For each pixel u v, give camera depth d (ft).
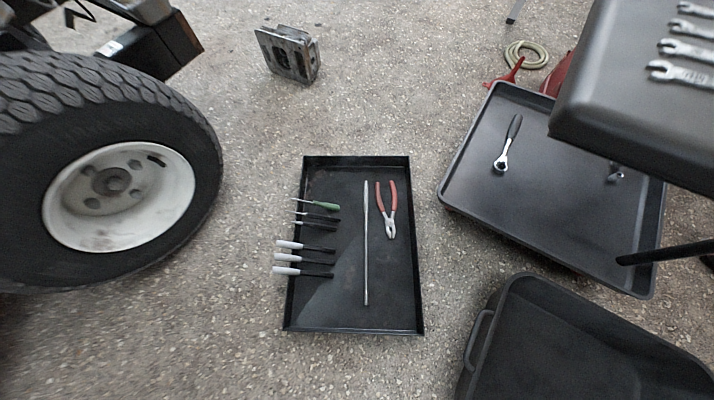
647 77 0.987
